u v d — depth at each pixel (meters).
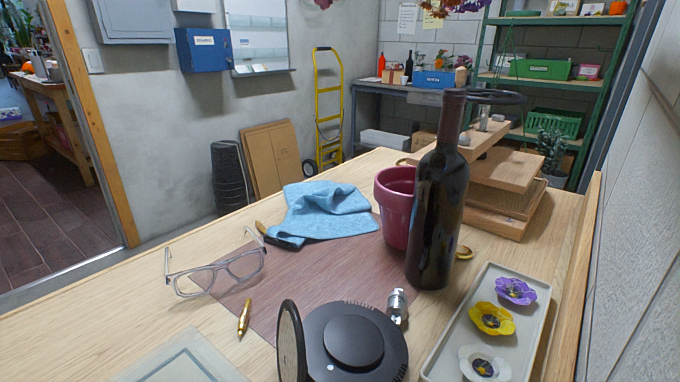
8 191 2.751
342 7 2.977
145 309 0.460
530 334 0.418
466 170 0.424
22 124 3.650
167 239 2.154
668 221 0.201
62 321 0.439
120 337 0.418
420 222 0.458
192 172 2.253
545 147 2.309
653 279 0.192
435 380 0.360
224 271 0.535
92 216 2.404
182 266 0.546
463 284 0.518
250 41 2.314
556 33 2.591
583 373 0.284
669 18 0.534
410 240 0.489
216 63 2.007
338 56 2.877
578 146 2.378
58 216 2.397
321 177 0.895
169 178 2.136
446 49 3.077
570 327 0.358
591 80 2.387
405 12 3.269
